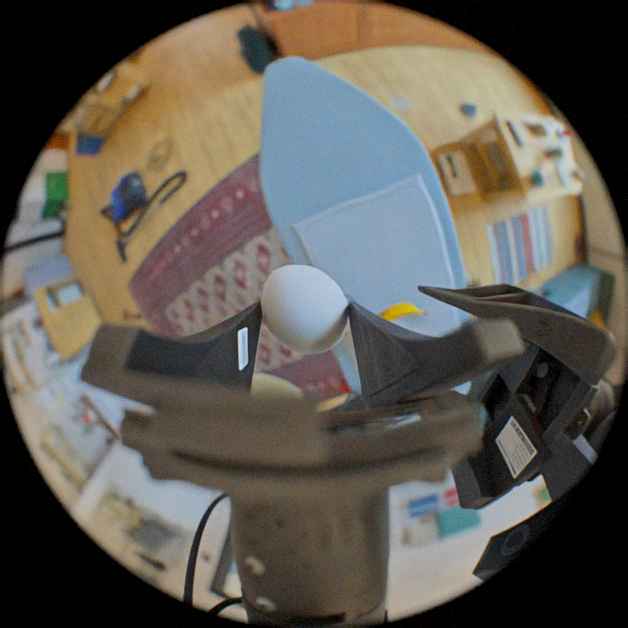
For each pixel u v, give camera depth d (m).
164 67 0.552
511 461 0.053
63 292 1.311
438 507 0.739
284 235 0.404
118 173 1.051
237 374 0.097
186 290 1.459
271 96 0.272
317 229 0.391
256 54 0.503
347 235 0.391
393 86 0.720
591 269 0.626
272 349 1.580
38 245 0.883
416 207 0.349
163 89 0.704
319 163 0.338
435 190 0.329
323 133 0.309
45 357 0.893
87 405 1.113
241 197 1.152
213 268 1.364
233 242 1.279
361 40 0.458
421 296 0.422
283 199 0.374
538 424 0.053
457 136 0.808
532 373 0.070
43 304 0.854
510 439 0.063
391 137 0.296
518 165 0.497
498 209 0.960
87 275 1.548
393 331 0.084
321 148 0.324
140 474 0.966
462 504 0.060
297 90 0.263
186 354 0.053
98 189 1.102
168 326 1.629
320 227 0.389
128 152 0.968
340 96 0.265
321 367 1.600
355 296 0.439
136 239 1.320
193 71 0.656
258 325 0.139
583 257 0.821
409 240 0.379
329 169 0.341
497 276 1.146
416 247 0.382
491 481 0.059
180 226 1.253
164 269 1.405
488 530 0.433
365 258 0.405
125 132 0.861
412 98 0.743
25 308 0.661
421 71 0.600
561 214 0.773
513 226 0.971
